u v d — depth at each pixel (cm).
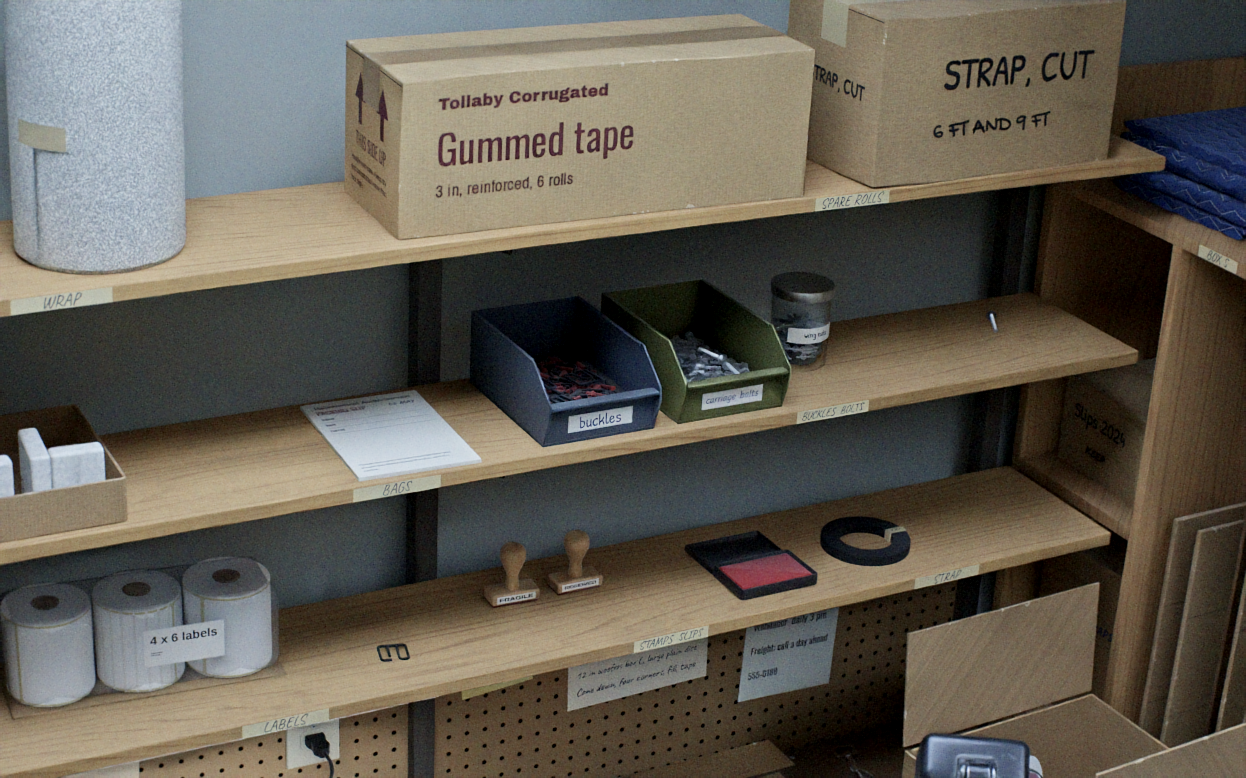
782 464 293.0
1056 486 300.7
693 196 236.0
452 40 231.4
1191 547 285.8
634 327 253.4
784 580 266.1
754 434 288.8
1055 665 284.8
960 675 276.2
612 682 287.2
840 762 305.2
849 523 282.3
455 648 249.8
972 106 249.2
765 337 254.4
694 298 266.3
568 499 278.1
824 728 309.4
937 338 276.6
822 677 305.3
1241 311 280.3
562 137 226.1
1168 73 294.4
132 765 256.2
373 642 250.0
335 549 264.0
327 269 217.0
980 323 282.4
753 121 235.9
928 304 295.0
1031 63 251.5
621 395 241.5
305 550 262.0
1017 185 256.4
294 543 260.9
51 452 213.5
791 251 280.6
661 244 270.5
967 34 245.2
